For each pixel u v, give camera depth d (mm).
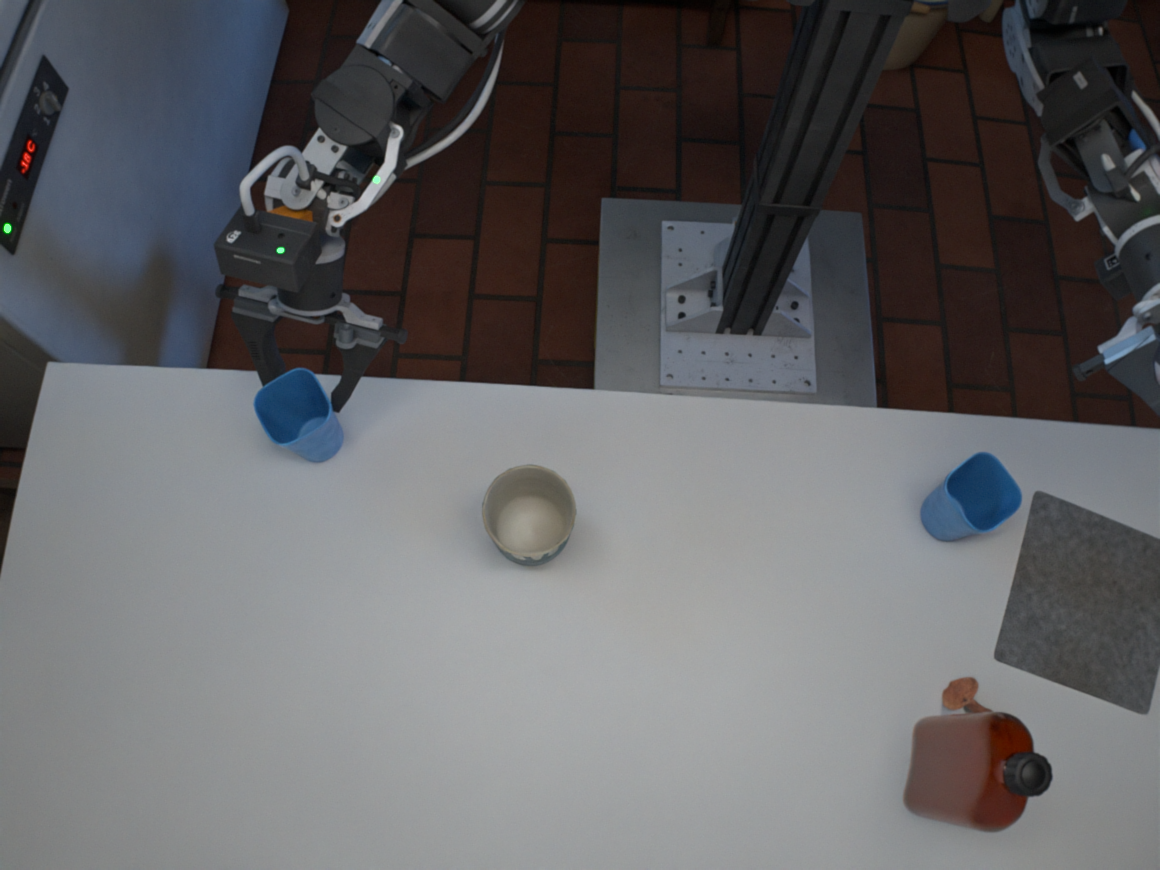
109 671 832
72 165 1124
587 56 1892
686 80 1871
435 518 875
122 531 874
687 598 850
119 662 834
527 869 778
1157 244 563
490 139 1828
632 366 1167
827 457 889
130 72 1247
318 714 820
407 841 786
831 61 679
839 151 780
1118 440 891
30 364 1165
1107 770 791
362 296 1724
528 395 912
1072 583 843
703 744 809
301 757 808
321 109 673
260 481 888
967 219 1766
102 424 908
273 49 1826
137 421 908
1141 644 823
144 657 836
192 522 876
